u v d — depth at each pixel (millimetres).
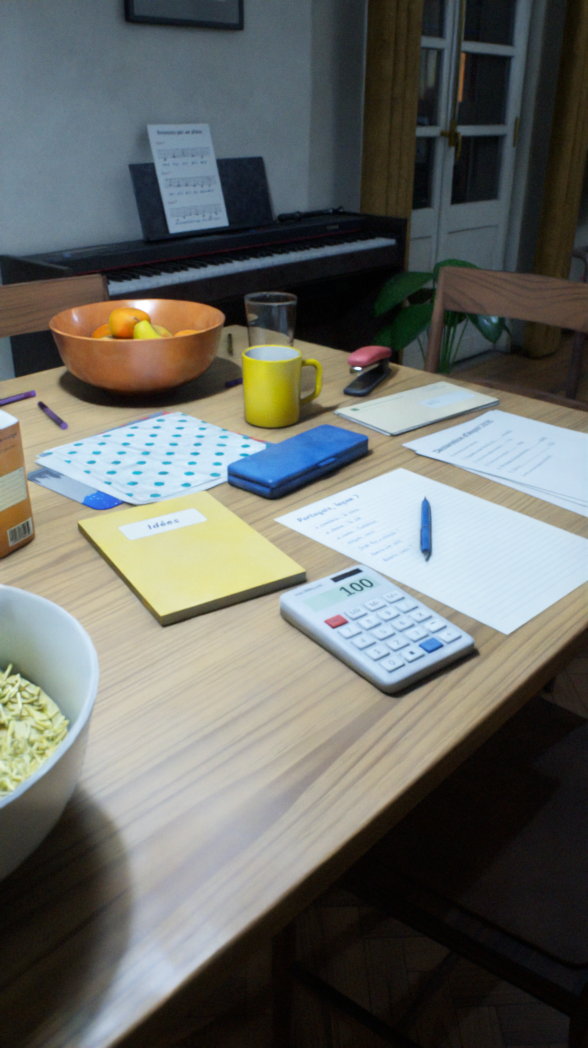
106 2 2146
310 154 2859
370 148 2838
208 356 1236
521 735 1044
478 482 1005
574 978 754
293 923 993
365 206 2932
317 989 1005
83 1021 413
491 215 3922
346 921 1324
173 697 642
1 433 791
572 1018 749
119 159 2326
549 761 1003
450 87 3385
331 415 1210
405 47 2744
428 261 3679
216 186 2508
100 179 2303
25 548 849
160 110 2372
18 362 2229
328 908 1345
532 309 1601
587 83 3677
